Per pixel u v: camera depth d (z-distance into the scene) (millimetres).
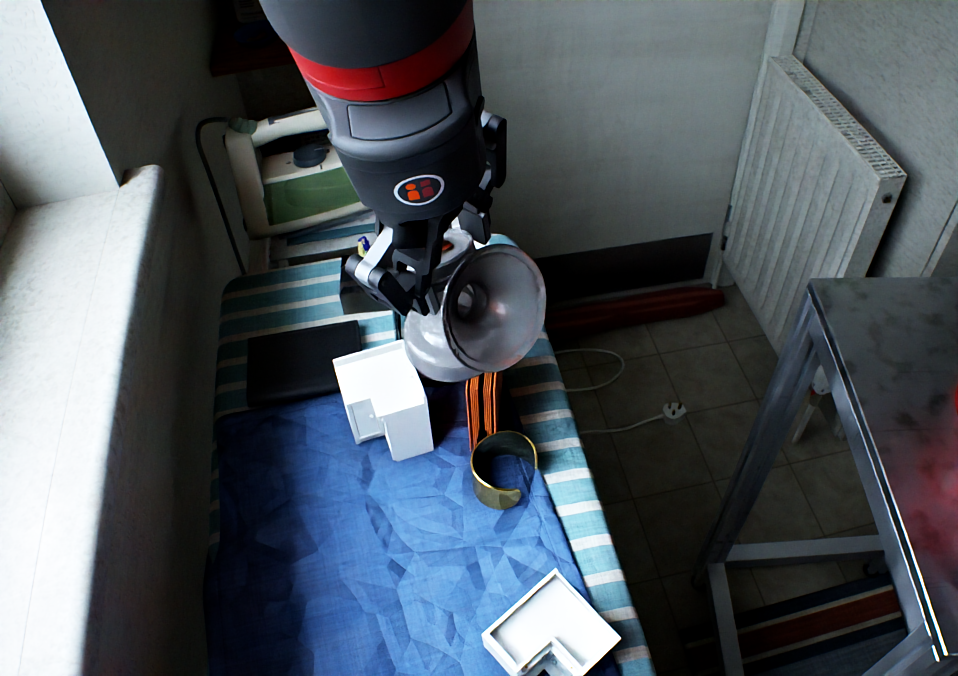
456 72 318
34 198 680
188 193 956
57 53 585
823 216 1446
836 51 1502
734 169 1848
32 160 651
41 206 684
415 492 698
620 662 589
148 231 659
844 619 1476
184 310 866
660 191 1856
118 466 505
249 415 761
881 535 727
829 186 1415
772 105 1560
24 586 424
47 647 399
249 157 898
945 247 1291
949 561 653
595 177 1785
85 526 454
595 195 1827
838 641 1446
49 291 602
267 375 774
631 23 1499
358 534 670
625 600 626
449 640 603
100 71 675
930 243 1326
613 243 1958
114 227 656
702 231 1988
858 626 1464
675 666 1436
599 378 1932
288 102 1481
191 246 937
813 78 1473
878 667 717
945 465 724
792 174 1535
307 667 589
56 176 669
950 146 1224
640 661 589
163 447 716
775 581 1547
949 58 1180
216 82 1219
